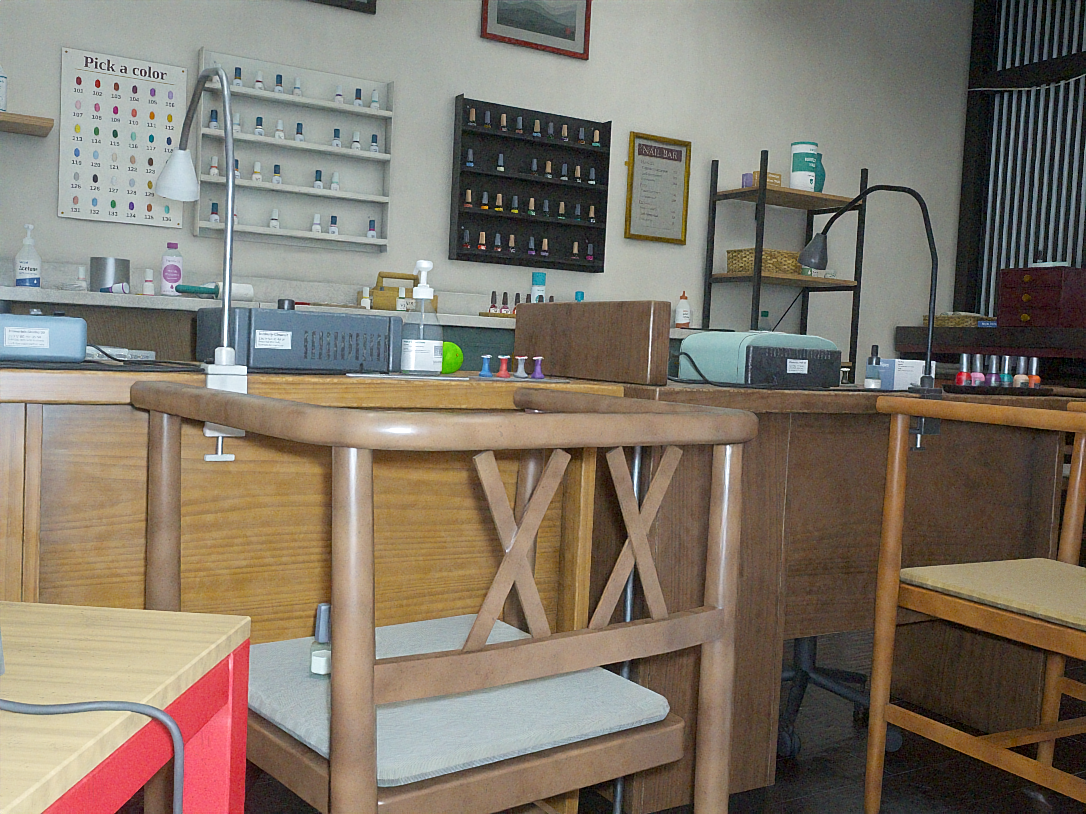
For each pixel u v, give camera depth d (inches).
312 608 57.24
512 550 35.96
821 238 85.73
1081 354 165.73
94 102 124.76
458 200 147.36
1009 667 90.48
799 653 91.16
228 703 28.64
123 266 122.05
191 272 132.10
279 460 55.73
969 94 202.79
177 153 59.83
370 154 140.33
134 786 22.71
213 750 28.72
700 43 170.00
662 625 40.52
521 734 39.20
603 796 69.77
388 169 142.38
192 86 130.59
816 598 76.78
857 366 193.42
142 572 52.58
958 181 203.95
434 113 147.30
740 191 167.15
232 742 28.91
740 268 168.96
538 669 36.90
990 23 201.03
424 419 32.34
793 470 71.92
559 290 159.73
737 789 71.35
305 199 138.60
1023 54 196.14
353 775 32.92
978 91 201.07
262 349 57.34
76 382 47.44
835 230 188.18
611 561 69.33
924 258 200.57
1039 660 88.08
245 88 131.42
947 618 69.68
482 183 151.60
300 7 136.72
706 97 171.38
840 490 77.26
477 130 148.09
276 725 40.71
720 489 43.39
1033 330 172.68
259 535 55.46
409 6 144.32
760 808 73.12
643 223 166.40
